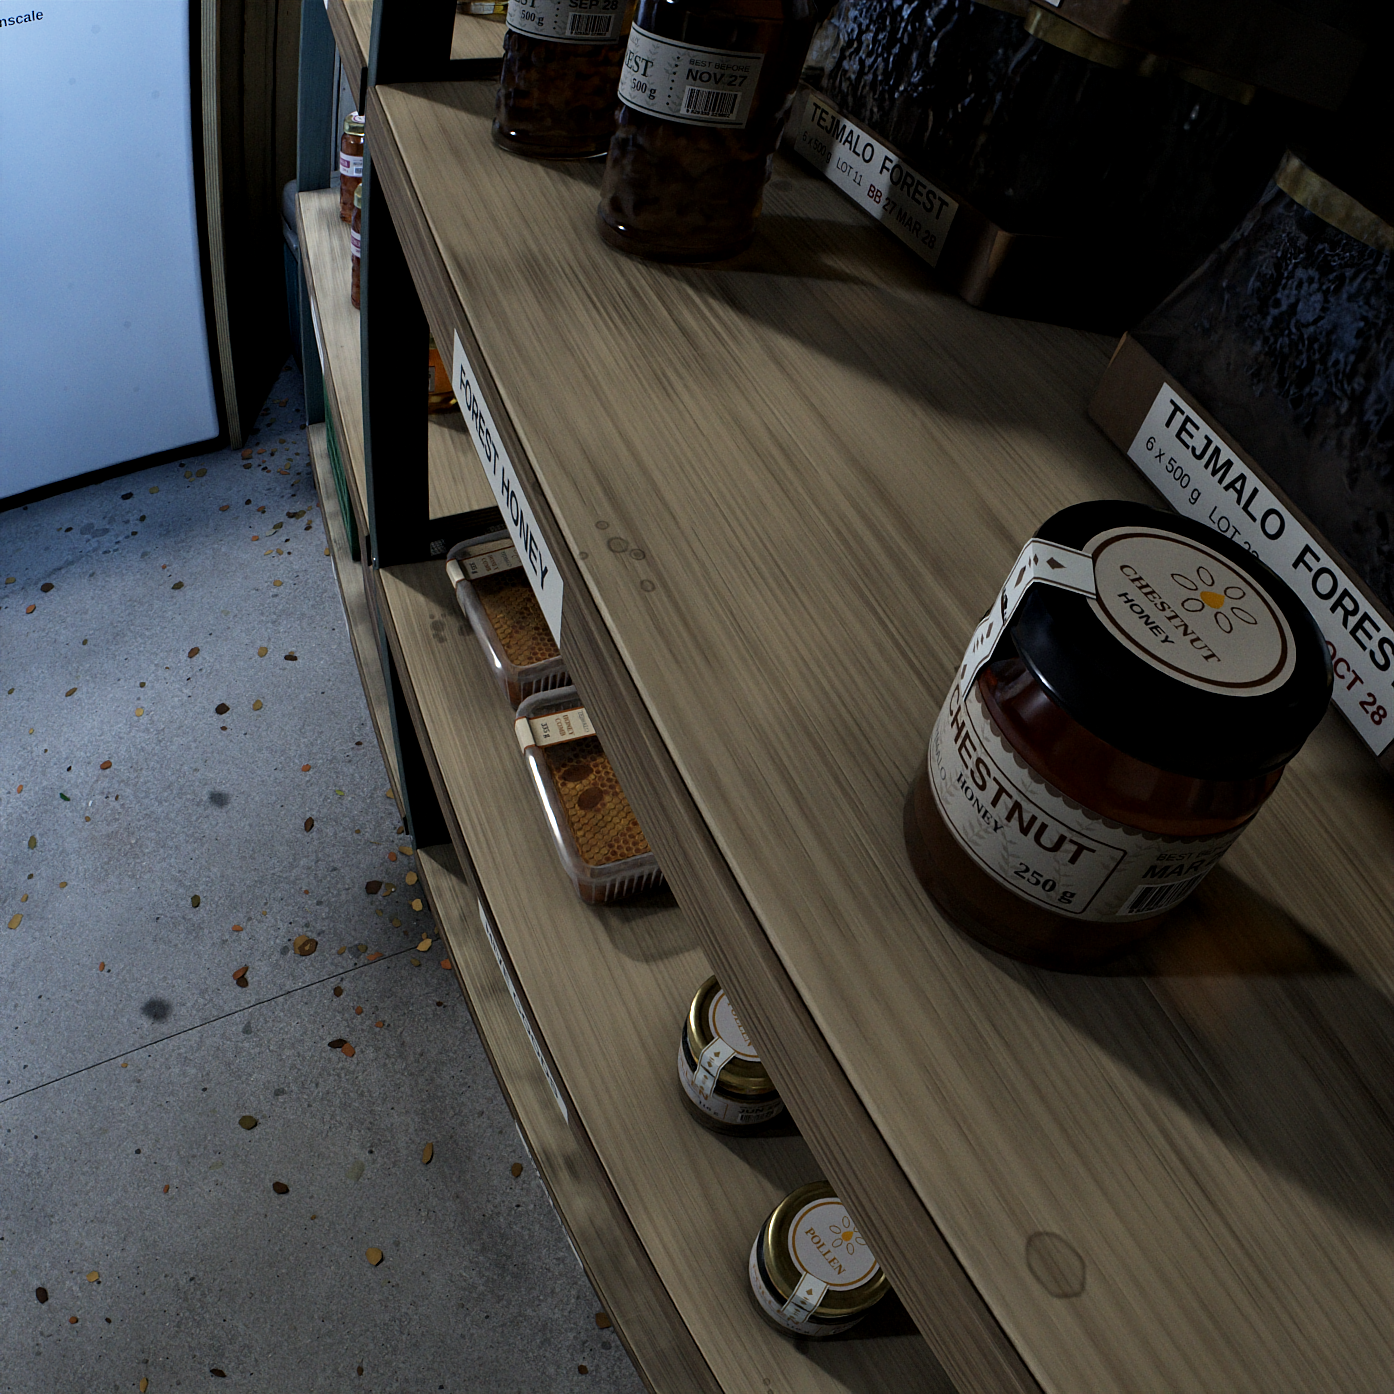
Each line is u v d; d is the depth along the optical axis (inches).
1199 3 12.24
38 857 35.42
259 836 41.00
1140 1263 8.38
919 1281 8.30
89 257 35.37
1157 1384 7.83
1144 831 7.92
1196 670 7.44
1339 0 13.26
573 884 24.64
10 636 39.63
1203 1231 8.74
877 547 12.05
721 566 11.01
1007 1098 8.81
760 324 14.11
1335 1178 9.50
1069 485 14.21
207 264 49.03
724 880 9.01
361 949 40.49
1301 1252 8.94
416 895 42.85
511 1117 39.54
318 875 41.34
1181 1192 8.88
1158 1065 9.51
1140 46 12.62
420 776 35.90
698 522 11.28
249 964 37.94
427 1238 35.56
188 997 35.98
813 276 15.49
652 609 10.34
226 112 45.20
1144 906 8.86
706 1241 21.30
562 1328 35.86
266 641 46.25
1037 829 8.16
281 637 46.74
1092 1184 8.64
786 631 10.81
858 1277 18.91
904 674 11.05
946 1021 9.00
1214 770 7.50
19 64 24.96
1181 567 8.12
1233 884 11.07
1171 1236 8.61
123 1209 30.50
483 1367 33.83
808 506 12.06
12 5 22.54
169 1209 31.43
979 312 16.52
